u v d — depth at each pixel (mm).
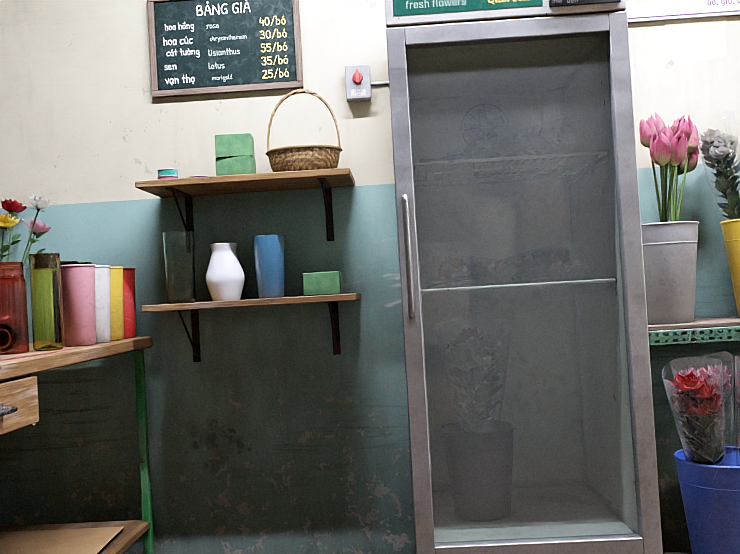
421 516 1810
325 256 2473
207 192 2431
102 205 2506
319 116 2484
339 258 2471
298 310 2473
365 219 2471
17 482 2497
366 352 2461
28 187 2517
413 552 2442
